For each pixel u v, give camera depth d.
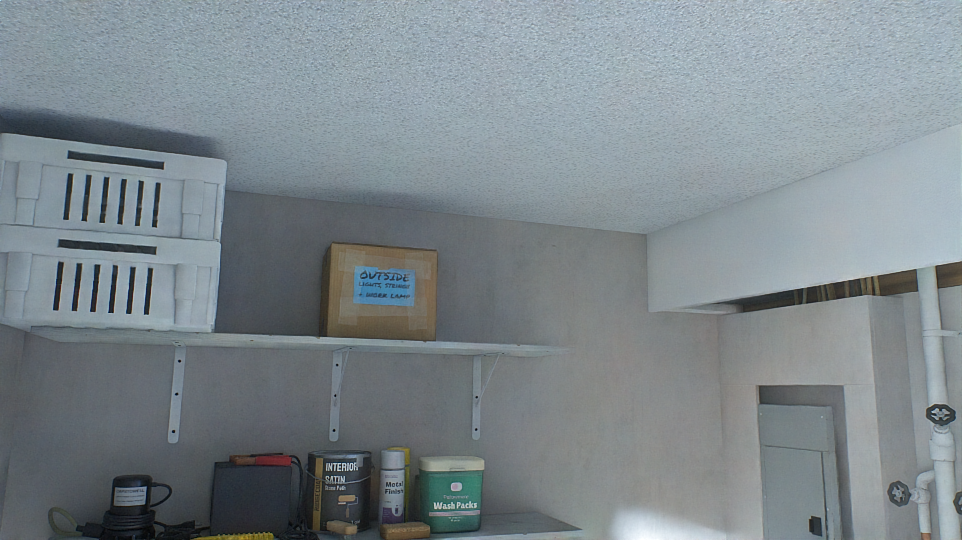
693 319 2.447
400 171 1.772
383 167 1.742
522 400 2.177
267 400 1.915
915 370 1.908
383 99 1.334
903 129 1.449
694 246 2.177
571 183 1.855
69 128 1.507
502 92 1.296
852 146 1.551
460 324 2.143
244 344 1.763
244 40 1.115
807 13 1.014
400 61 1.179
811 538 1.988
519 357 2.195
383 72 1.221
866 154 1.601
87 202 1.811
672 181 1.825
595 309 2.316
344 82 1.263
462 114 1.402
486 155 1.643
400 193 1.971
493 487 2.102
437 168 1.745
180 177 1.478
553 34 1.083
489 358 2.160
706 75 1.216
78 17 1.052
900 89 1.260
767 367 2.239
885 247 1.548
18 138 1.379
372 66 1.199
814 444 2.006
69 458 1.732
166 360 1.842
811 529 1.974
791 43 1.101
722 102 1.327
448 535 1.766
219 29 1.082
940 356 1.778
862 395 1.904
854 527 1.898
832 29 1.057
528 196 1.983
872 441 1.865
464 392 2.115
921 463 1.873
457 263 2.169
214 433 1.856
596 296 2.325
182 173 1.481
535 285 2.252
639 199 1.999
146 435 1.799
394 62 1.183
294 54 1.160
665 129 1.467
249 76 1.244
